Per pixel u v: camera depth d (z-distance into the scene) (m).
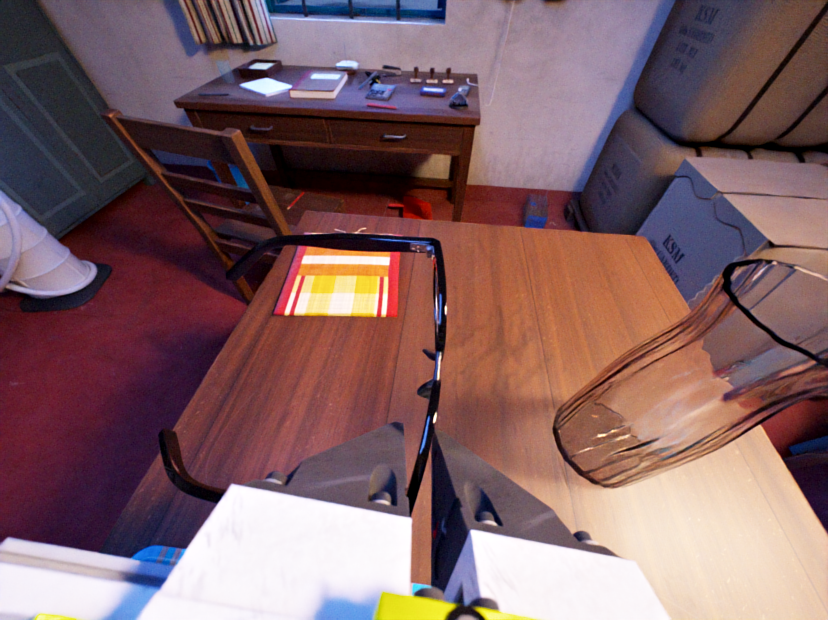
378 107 1.272
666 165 1.264
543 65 1.584
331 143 1.381
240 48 1.671
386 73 1.609
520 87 1.667
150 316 1.493
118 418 1.173
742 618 0.213
